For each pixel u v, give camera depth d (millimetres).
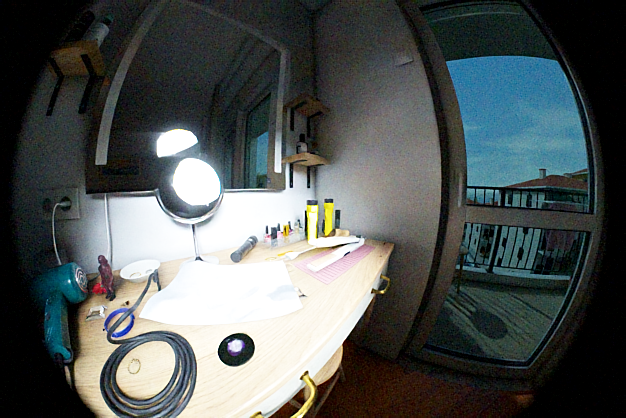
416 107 433
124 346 60
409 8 333
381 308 577
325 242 352
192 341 121
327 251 476
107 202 193
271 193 617
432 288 483
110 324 74
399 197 526
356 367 509
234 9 321
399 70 441
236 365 100
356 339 668
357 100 605
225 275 304
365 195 630
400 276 524
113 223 206
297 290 269
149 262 262
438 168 413
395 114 496
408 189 499
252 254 442
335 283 296
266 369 108
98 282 128
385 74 487
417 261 477
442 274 454
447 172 453
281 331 169
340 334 228
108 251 179
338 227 654
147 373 51
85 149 127
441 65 359
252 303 224
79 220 126
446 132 422
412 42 363
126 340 65
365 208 634
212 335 141
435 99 434
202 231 411
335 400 342
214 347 123
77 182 119
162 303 158
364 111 589
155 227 300
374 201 602
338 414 273
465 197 396
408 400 263
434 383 292
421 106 419
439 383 280
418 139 451
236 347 123
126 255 229
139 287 181
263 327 173
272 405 98
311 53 735
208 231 426
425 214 458
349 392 375
